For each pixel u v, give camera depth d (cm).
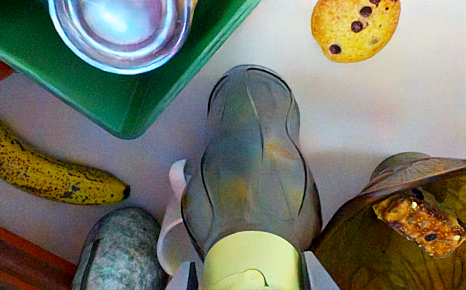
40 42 36.0
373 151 45.8
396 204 40.5
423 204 40.8
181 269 24.4
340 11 38.3
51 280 47.9
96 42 29.5
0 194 48.4
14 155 42.6
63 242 51.3
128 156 46.2
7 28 34.5
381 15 38.4
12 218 49.8
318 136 45.1
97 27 29.1
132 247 43.1
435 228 41.5
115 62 30.1
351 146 45.6
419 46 40.9
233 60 41.6
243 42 40.9
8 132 43.2
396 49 41.1
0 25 34.2
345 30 39.0
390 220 41.3
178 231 46.5
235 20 31.4
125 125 36.2
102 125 35.1
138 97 39.6
